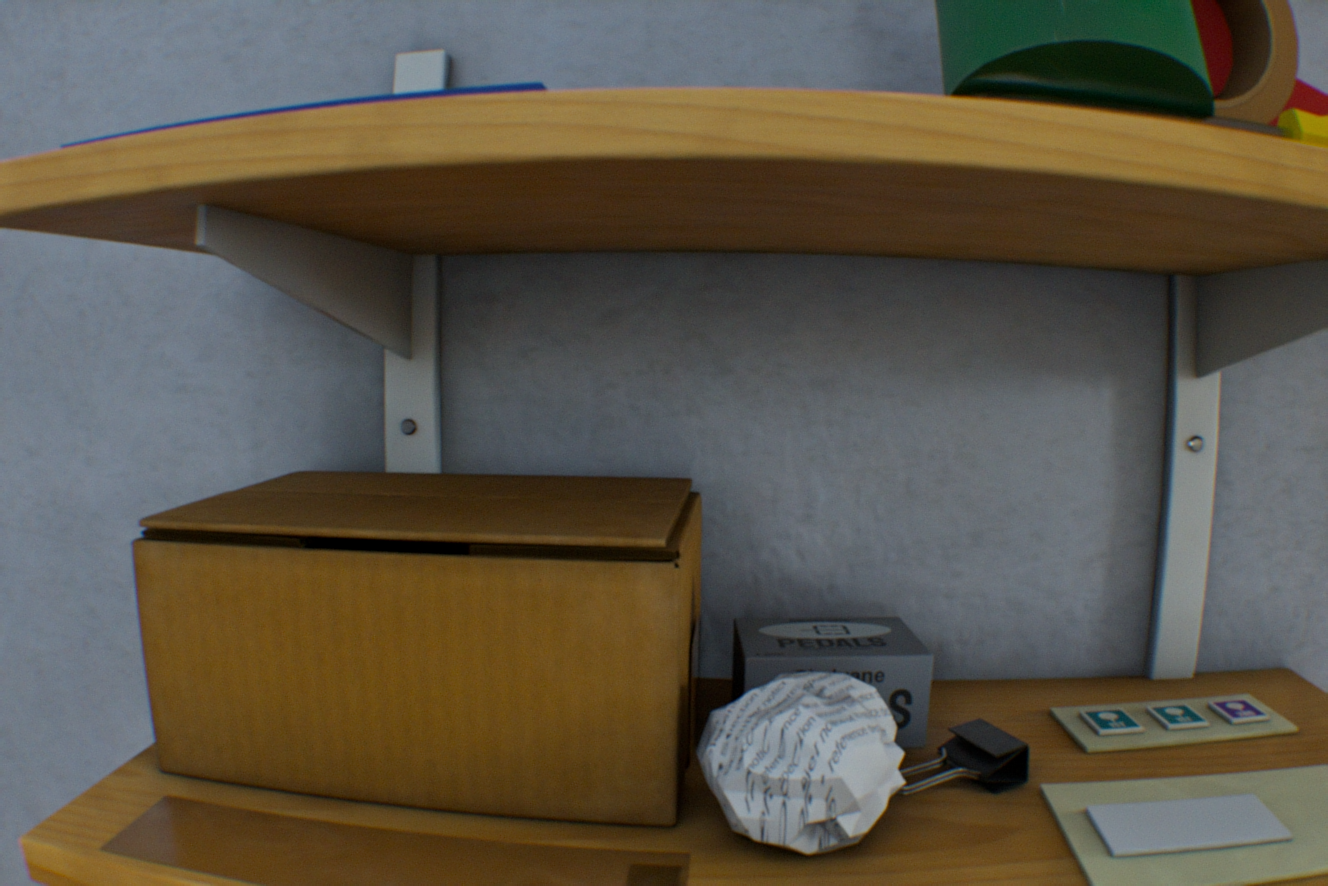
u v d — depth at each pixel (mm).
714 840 319
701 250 457
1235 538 468
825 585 483
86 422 497
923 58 448
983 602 480
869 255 457
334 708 329
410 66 452
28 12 468
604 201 301
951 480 474
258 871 276
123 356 491
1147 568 473
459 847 306
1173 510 458
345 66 464
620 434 480
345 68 464
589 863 300
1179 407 451
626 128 229
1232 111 347
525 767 327
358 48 463
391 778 331
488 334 478
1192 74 242
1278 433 460
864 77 451
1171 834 294
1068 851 300
